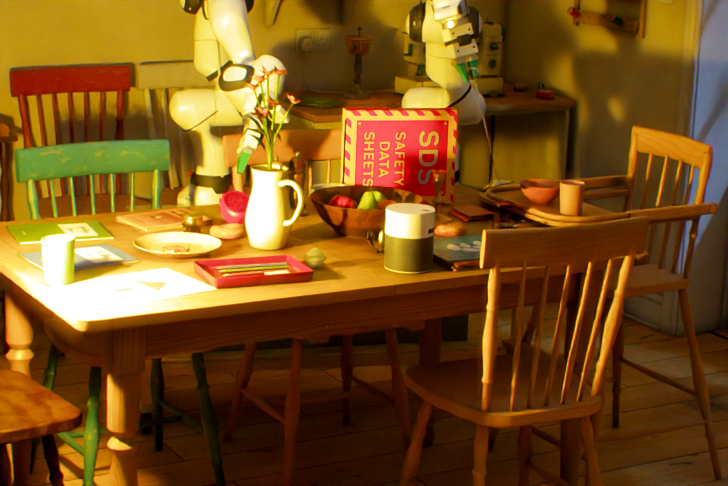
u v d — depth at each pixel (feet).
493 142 22.963
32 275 12.370
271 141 13.268
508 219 14.480
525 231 12.230
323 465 15.639
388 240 12.825
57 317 14.765
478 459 12.875
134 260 12.830
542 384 13.528
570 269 12.492
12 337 13.790
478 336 17.322
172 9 20.160
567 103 21.218
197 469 15.429
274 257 12.863
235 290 12.173
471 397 13.122
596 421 14.866
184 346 12.015
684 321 15.360
